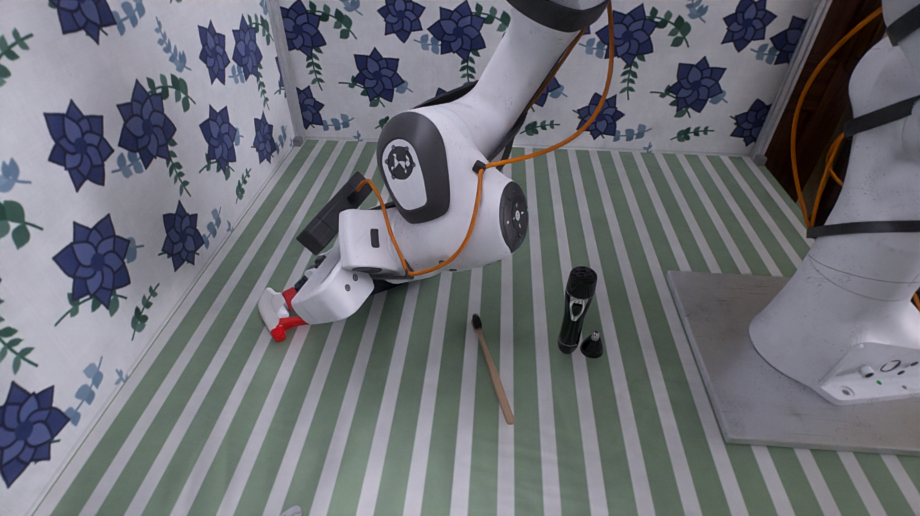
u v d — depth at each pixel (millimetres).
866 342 554
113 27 586
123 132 615
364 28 1005
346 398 622
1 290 467
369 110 1121
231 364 665
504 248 486
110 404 616
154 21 657
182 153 738
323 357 673
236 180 903
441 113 490
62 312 539
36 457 515
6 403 478
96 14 559
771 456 557
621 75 1017
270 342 694
